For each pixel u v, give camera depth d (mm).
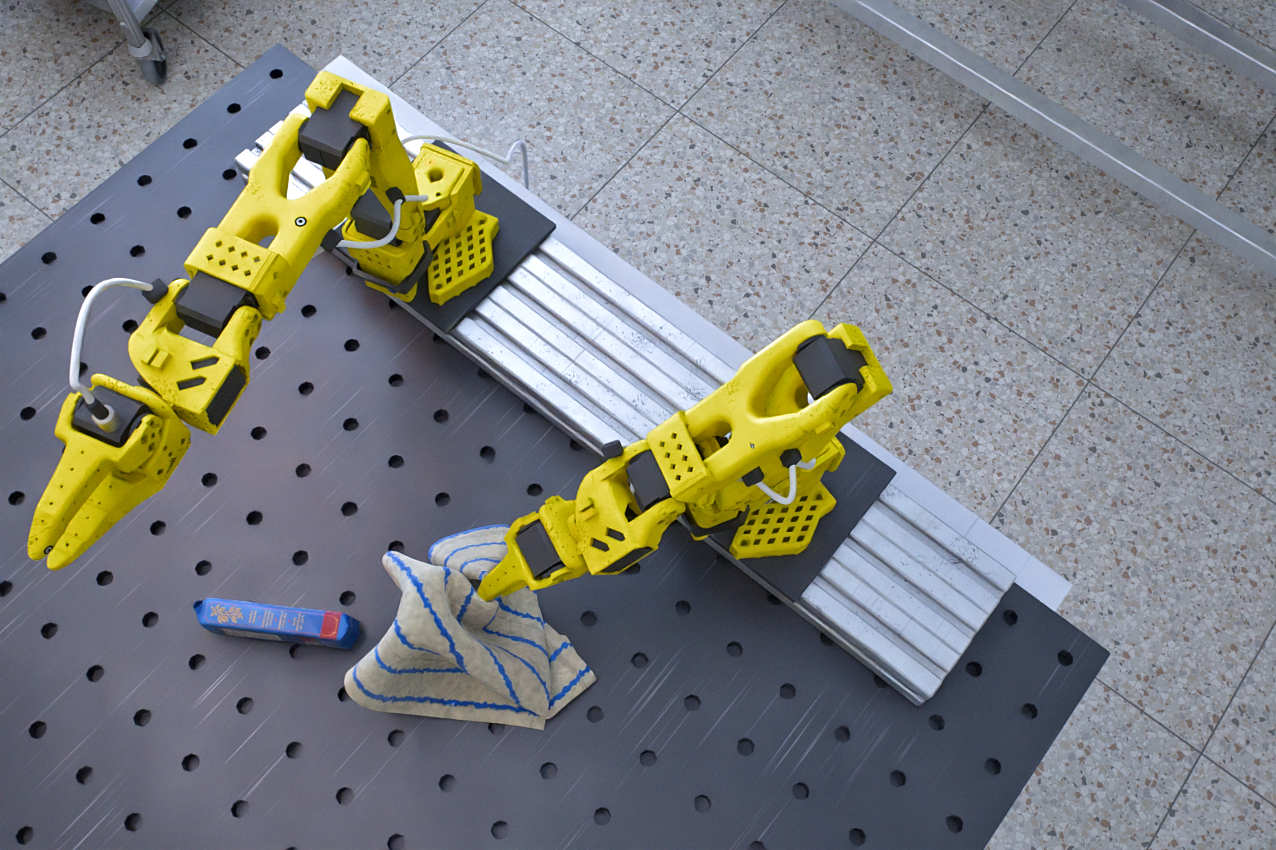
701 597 920
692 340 964
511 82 1988
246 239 700
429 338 997
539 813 850
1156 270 1907
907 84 2032
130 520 920
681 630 909
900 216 1922
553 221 1054
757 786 865
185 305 667
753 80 2018
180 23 2001
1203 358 1846
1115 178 1847
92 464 611
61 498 605
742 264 1870
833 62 2043
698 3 2079
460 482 947
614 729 876
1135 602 1680
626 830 848
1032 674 910
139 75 1953
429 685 858
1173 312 1877
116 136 1903
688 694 889
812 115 1995
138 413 622
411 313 1002
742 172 1940
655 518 745
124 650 880
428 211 920
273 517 927
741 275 1862
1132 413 1801
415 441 959
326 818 840
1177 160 1998
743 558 886
